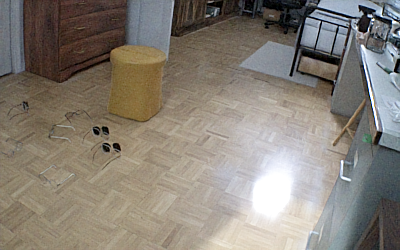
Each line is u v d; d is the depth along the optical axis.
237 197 1.565
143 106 2.033
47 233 1.182
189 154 1.835
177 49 3.577
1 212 1.211
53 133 1.812
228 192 1.590
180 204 1.470
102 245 1.191
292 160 1.920
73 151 1.695
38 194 1.363
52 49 2.325
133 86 1.970
